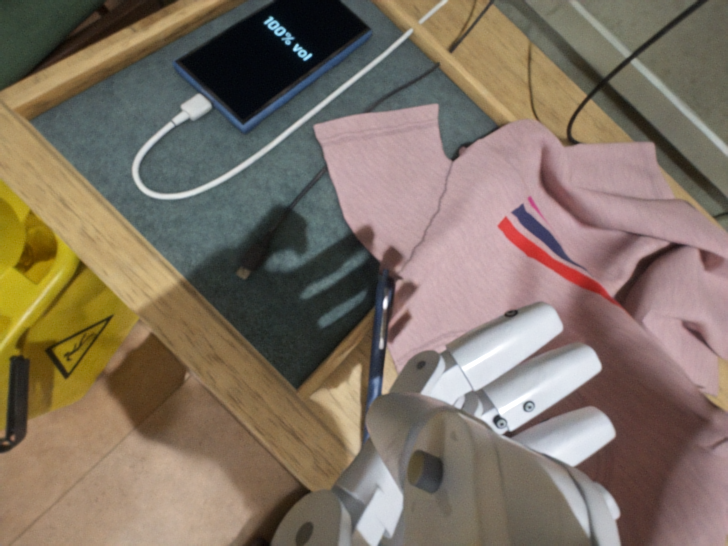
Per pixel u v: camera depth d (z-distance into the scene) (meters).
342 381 0.219
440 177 0.256
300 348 0.211
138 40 0.222
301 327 0.214
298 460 0.203
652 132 0.338
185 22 0.236
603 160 0.308
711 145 0.307
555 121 0.312
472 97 0.284
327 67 0.255
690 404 0.147
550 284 0.234
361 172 0.246
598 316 0.202
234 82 0.232
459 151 0.266
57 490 0.790
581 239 0.280
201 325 0.209
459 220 0.239
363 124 0.253
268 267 0.219
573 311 0.218
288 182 0.235
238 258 0.216
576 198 0.257
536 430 0.095
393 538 0.070
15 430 0.577
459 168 0.254
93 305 0.666
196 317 0.210
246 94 0.232
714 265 0.245
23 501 0.773
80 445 0.819
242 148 0.234
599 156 0.308
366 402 0.206
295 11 0.257
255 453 0.893
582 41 0.320
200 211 0.218
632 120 0.343
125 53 0.221
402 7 0.278
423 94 0.278
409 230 0.241
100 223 0.210
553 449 0.089
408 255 0.230
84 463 0.812
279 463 0.900
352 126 0.250
